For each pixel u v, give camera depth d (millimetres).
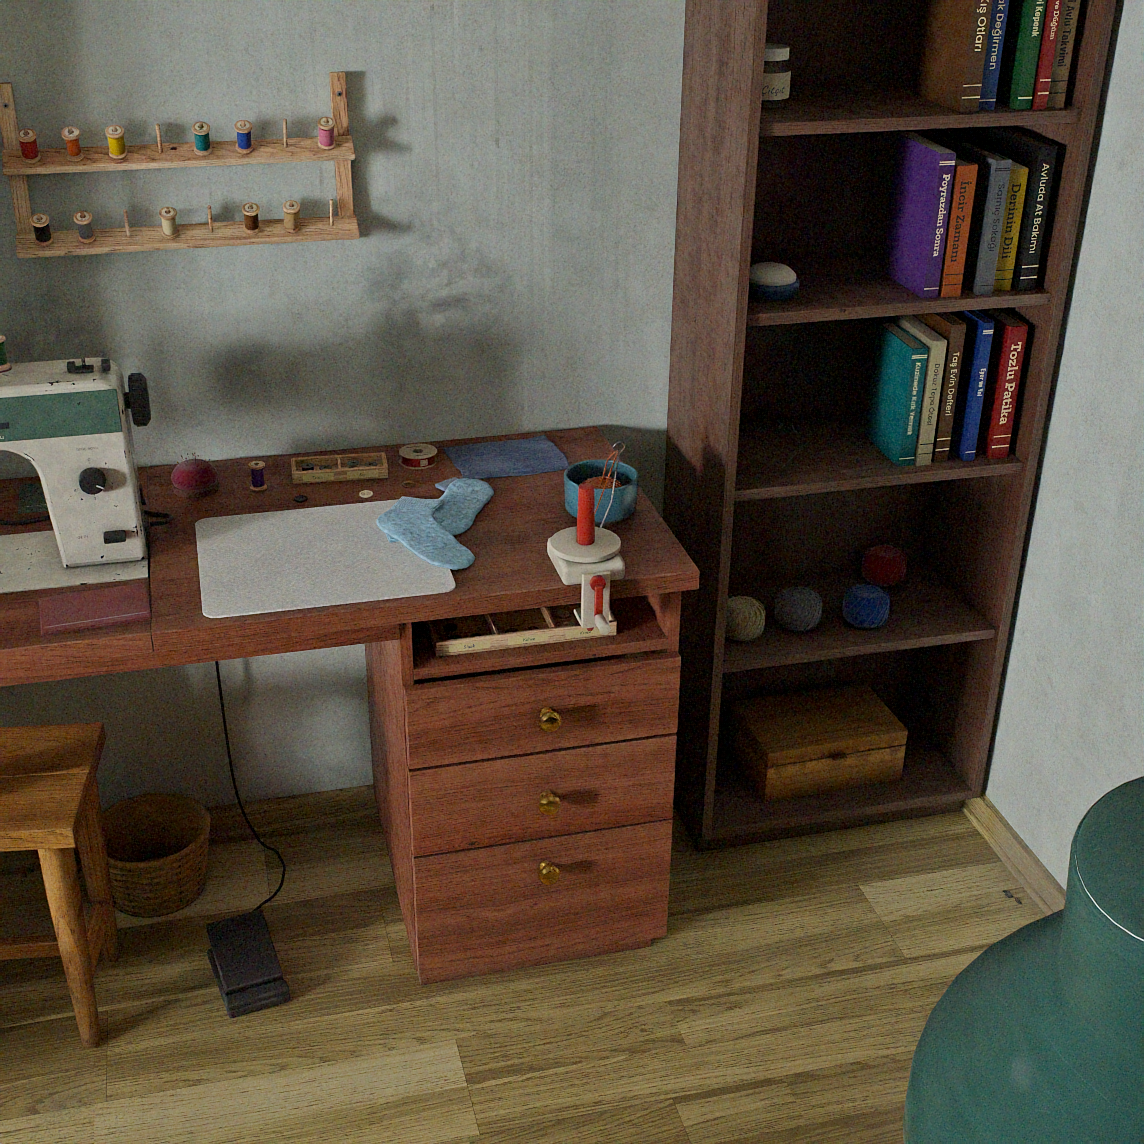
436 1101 2235
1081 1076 331
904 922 2595
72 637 1945
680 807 2837
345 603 2030
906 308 2313
